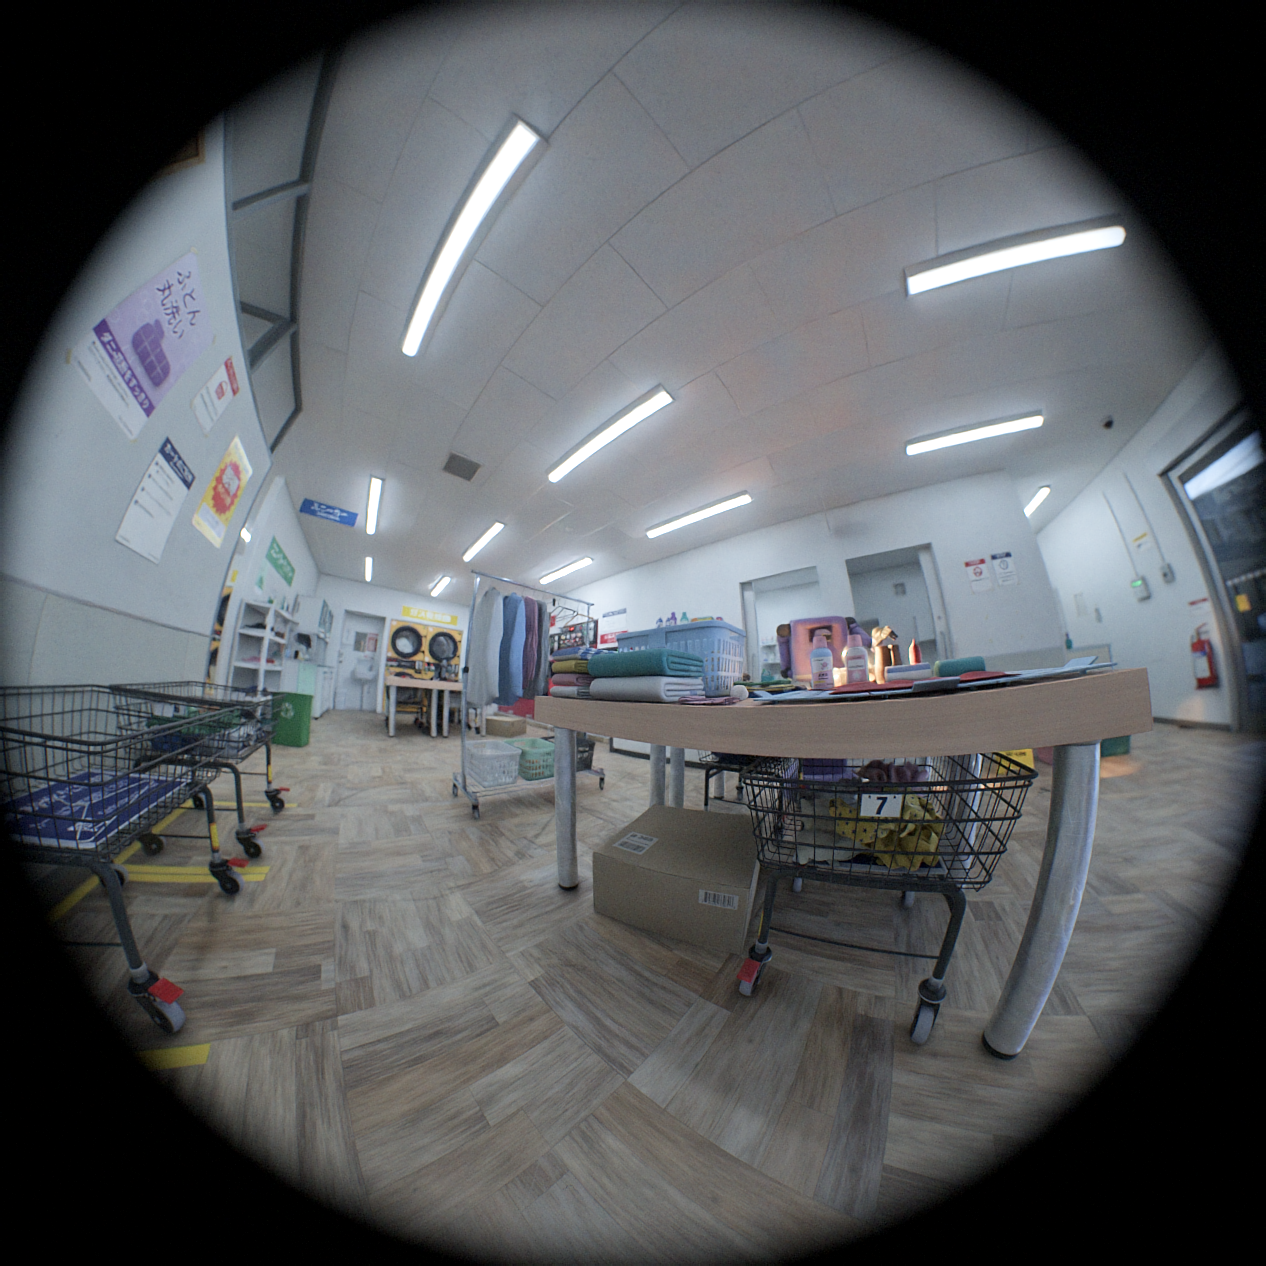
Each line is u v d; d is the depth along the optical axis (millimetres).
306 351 733
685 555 3765
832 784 397
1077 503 1063
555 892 822
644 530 3289
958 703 280
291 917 312
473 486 2362
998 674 298
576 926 652
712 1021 310
